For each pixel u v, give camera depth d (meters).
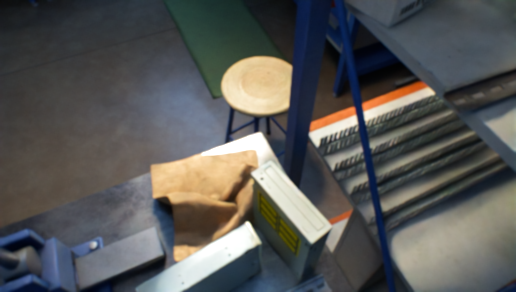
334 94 2.024
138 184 0.780
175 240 0.696
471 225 0.673
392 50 0.447
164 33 2.389
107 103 2.016
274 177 0.560
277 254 0.684
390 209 0.657
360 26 1.719
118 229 0.718
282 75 1.340
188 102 2.013
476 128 0.368
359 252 1.104
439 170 0.745
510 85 0.387
